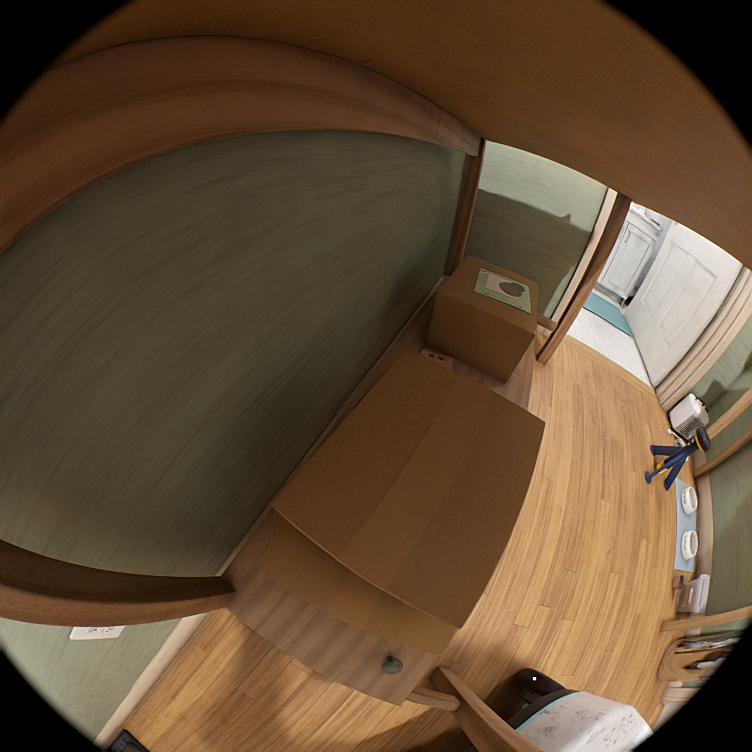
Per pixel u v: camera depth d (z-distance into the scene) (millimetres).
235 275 236
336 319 475
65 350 100
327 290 406
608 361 981
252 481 433
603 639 259
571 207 621
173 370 213
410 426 249
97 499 147
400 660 241
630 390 866
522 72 60
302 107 103
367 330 634
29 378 71
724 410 395
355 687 206
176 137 60
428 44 57
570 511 563
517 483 209
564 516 557
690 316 574
